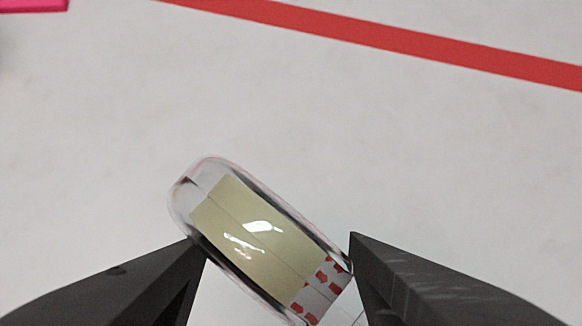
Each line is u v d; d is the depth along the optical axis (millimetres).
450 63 466
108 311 81
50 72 453
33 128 428
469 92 453
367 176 415
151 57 462
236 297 370
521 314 79
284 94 448
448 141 430
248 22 482
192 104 441
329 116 439
